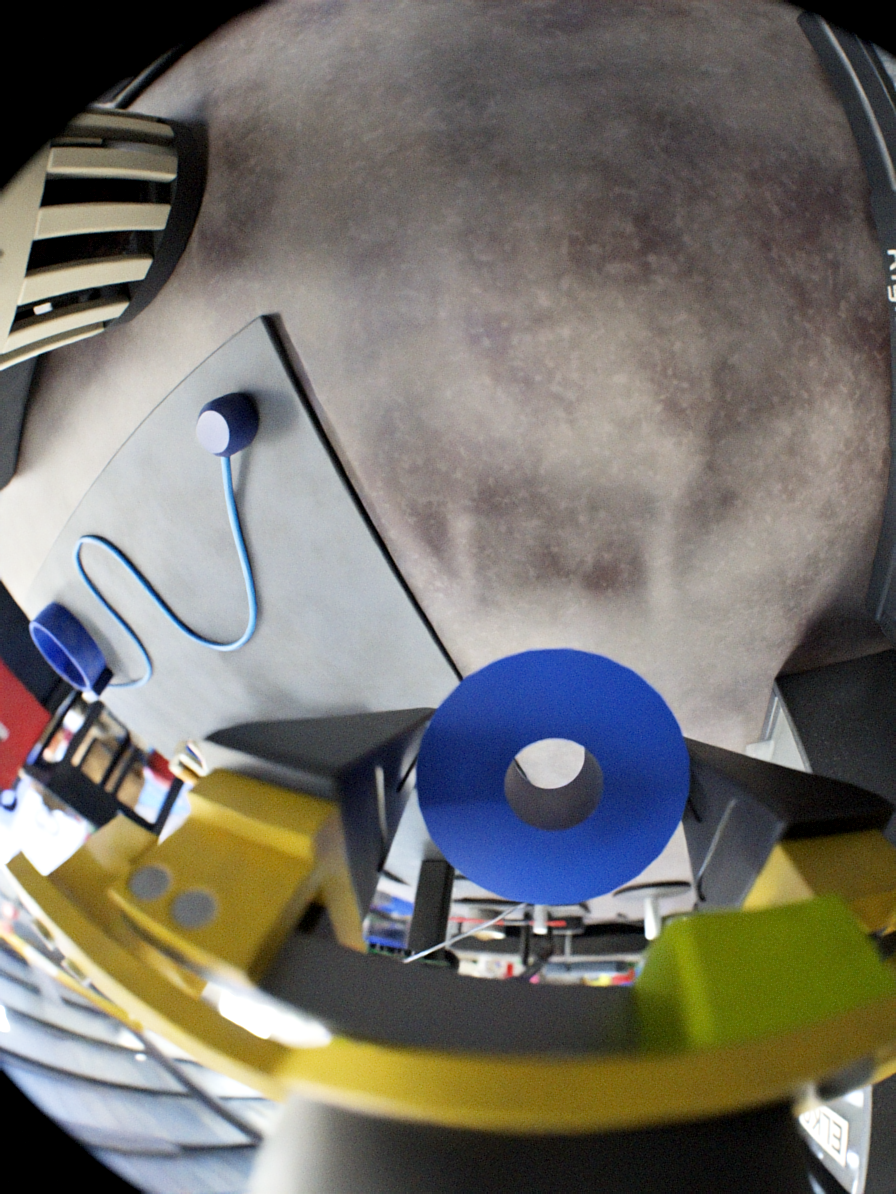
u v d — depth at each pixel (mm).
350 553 114
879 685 122
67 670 162
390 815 71
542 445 94
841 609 120
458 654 145
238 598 129
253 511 104
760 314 65
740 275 59
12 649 833
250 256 56
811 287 57
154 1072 1196
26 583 133
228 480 93
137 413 80
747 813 57
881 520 95
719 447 90
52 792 677
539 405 87
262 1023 3670
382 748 66
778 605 121
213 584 125
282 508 104
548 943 429
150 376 73
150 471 92
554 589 124
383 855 69
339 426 91
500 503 105
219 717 192
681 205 50
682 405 84
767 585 116
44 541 112
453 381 83
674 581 119
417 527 111
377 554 114
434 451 96
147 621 142
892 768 98
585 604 127
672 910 540
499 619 133
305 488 100
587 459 96
